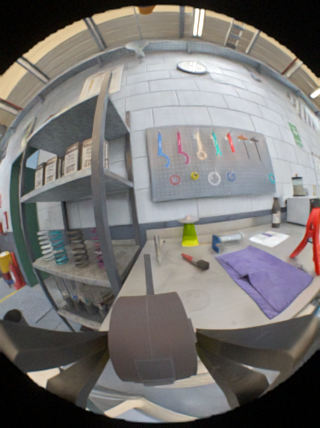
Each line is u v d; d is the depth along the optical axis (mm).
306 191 412
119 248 648
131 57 544
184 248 513
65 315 398
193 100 604
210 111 606
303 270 133
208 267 318
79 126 432
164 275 323
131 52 473
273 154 591
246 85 509
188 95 600
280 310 89
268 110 529
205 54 465
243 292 184
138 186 693
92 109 348
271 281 172
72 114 326
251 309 131
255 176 611
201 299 204
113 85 612
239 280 227
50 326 501
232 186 633
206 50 390
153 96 620
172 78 583
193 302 200
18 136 743
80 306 466
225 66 484
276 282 160
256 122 573
